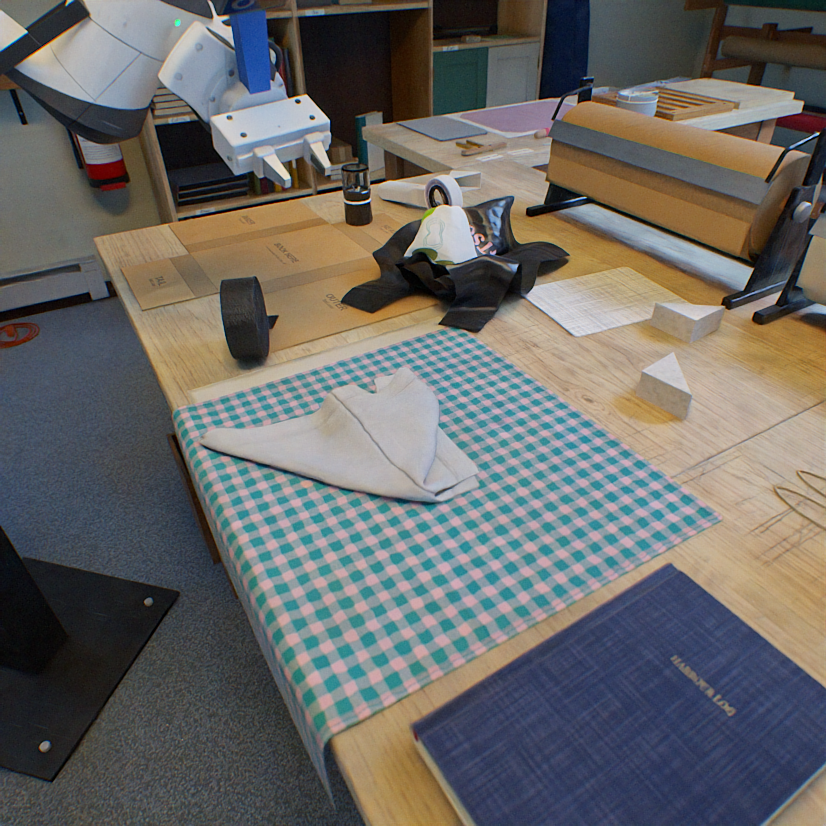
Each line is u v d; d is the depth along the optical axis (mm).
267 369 713
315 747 404
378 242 1000
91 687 1329
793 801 351
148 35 587
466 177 1207
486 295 800
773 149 773
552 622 445
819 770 361
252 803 1158
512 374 697
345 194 1030
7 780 1195
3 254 2540
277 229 1050
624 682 385
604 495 544
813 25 3251
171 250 992
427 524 520
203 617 1480
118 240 1029
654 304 821
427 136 1537
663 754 351
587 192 979
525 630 440
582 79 998
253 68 591
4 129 2334
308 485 559
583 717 368
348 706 396
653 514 525
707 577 474
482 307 811
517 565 485
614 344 747
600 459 581
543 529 514
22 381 2292
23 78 595
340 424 600
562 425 623
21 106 2321
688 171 819
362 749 377
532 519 523
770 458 581
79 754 1232
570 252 965
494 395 665
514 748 355
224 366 719
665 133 869
